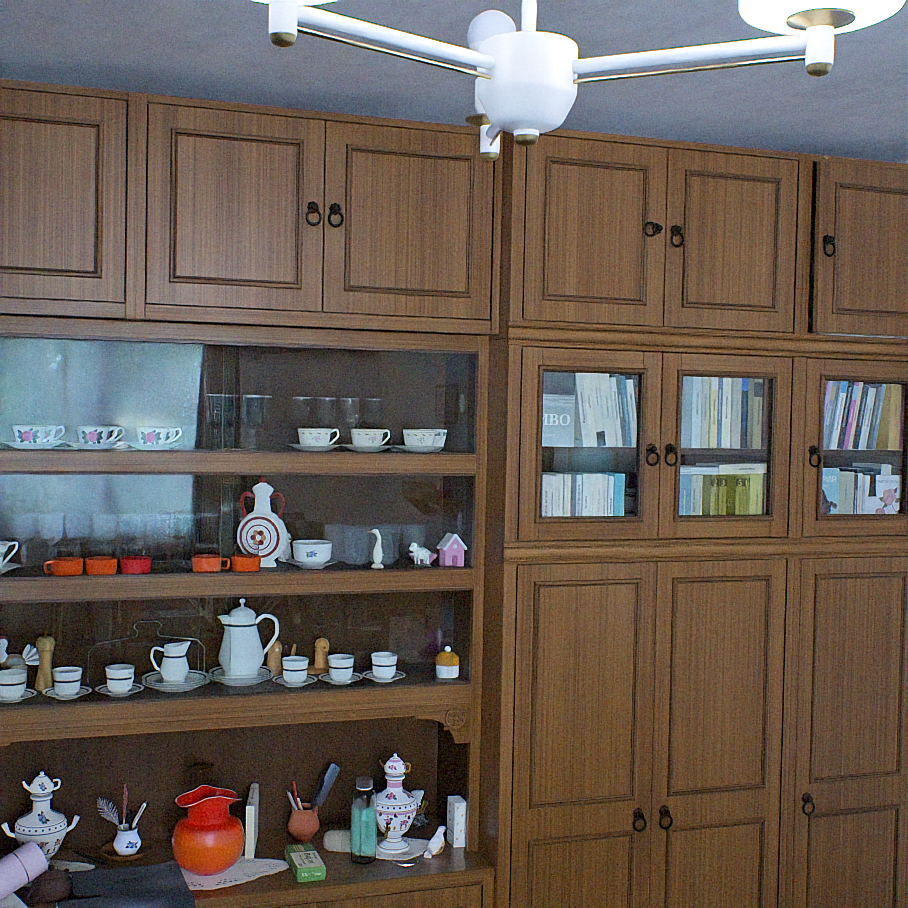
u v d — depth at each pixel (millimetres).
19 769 3188
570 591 3189
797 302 3379
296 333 3075
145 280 2882
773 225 3347
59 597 2914
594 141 3167
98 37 2645
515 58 1168
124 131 2858
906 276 3484
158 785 3304
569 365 3167
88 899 2876
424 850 3271
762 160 3329
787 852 3430
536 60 1166
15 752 3184
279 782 3411
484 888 3161
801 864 3447
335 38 1071
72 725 2933
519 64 1168
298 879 3033
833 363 3425
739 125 3317
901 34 2513
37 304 2809
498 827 3146
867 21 1106
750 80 2874
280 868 3122
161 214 2891
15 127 2781
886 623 3512
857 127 3315
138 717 2983
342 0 2372
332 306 3031
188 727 3026
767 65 2750
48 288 2816
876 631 3502
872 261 3432
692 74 2833
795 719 3423
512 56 1169
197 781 3338
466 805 3286
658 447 3257
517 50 1168
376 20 2488
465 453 3237
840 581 3457
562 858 3208
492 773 3190
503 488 3134
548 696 3179
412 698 3207
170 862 3149
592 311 3182
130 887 2956
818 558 3432
